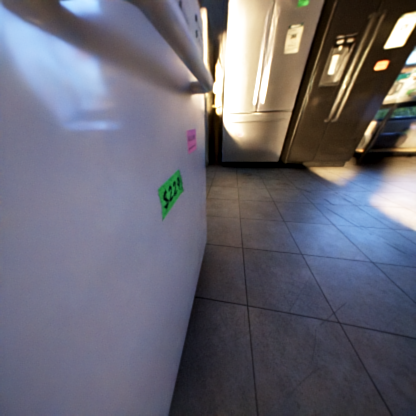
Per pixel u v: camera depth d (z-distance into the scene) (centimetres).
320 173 201.6
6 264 6.3
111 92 10.8
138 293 16.0
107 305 11.8
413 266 74.2
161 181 19.3
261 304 59.6
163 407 27.4
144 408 19.9
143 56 14.2
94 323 10.8
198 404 39.7
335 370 44.6
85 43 8.9
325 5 165.2
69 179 8.3
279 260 77.9
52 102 7.4
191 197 36.0
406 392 41.8
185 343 49.9
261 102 188.7
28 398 7.6
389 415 38.8
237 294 63.1
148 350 19.5
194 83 28.9
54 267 7.9
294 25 153.0
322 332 51.9
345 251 82.6
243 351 47.9
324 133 198.3
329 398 40.5
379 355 47.4
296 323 54.1
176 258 27.9
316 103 182.8
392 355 47.5
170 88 20.3
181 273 32.1
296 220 108.8
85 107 9.0
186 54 13.4
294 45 159.7
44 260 7.5
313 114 188.8
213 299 61.6
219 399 40.3
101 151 10.2
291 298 61.4
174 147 23.0
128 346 15.1
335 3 149.2
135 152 13.7
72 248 8.7
